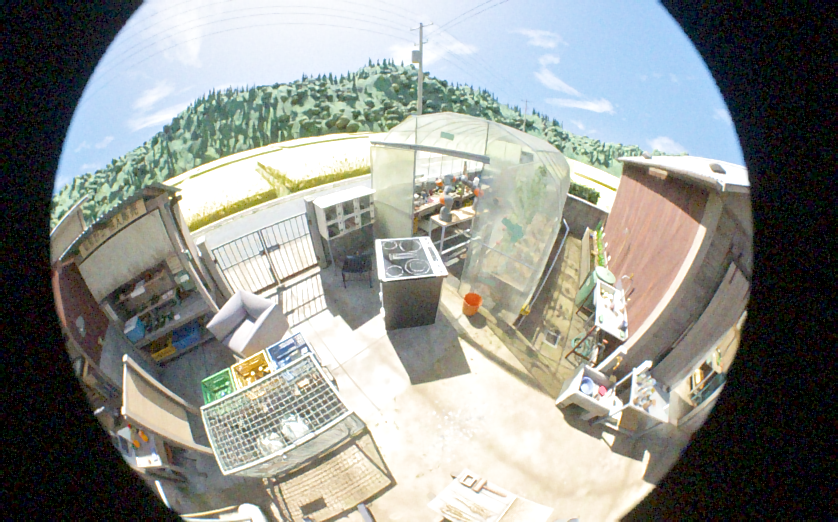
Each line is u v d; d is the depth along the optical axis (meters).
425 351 2.220
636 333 1.005
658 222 1.146
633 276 1.573
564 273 3.350
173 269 1.492
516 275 2.824
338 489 0.798
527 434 1.180
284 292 2.931
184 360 1.439
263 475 0.607
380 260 2.232
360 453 1.173
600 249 3.144
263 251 2.579
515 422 1.338
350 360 2.083
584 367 1.336
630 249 1.919
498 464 0.974
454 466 1.043
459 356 2.140
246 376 1.312
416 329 2.500
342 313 2.683
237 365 1.217
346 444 1.239
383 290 2.049
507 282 2.673
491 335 2.362
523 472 0.812
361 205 3.268
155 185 0.794
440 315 2.693
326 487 0.793
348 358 2.103
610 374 1.192
